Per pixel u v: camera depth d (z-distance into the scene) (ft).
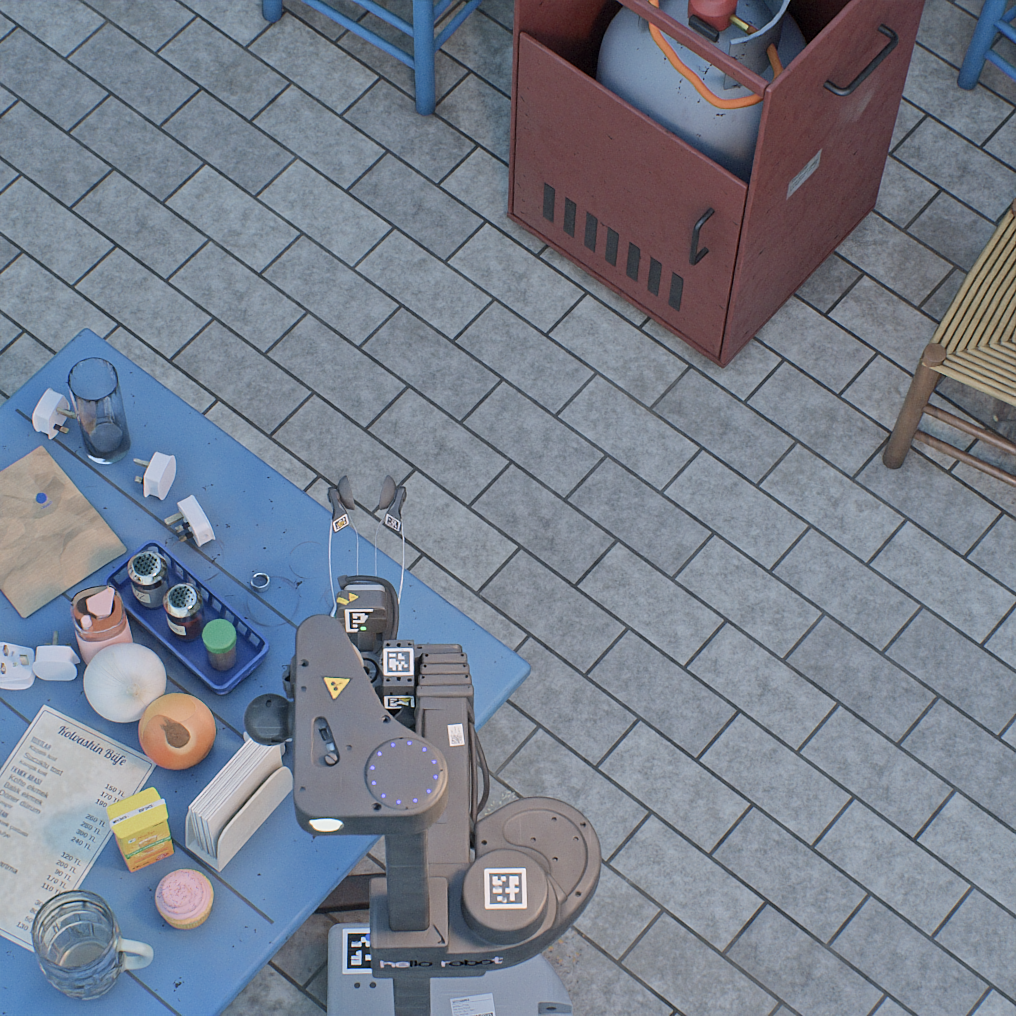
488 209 14.458
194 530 10.723
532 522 13.639
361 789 8.045
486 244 14.361
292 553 10.850
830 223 13.893
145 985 10.059
